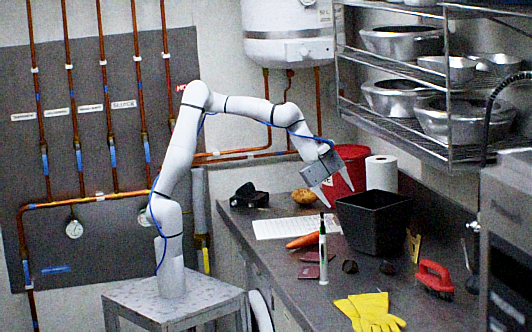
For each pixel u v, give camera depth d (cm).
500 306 129.4
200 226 353.7
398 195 292.3
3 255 345.0
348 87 359.1
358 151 345.6
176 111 348.6
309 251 294.0
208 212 361.1
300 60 313.2
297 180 367.6
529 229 118.9
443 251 284.6
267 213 338.5
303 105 361.0
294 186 367.9
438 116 222.8
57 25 330.2
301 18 312.2
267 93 342.0
